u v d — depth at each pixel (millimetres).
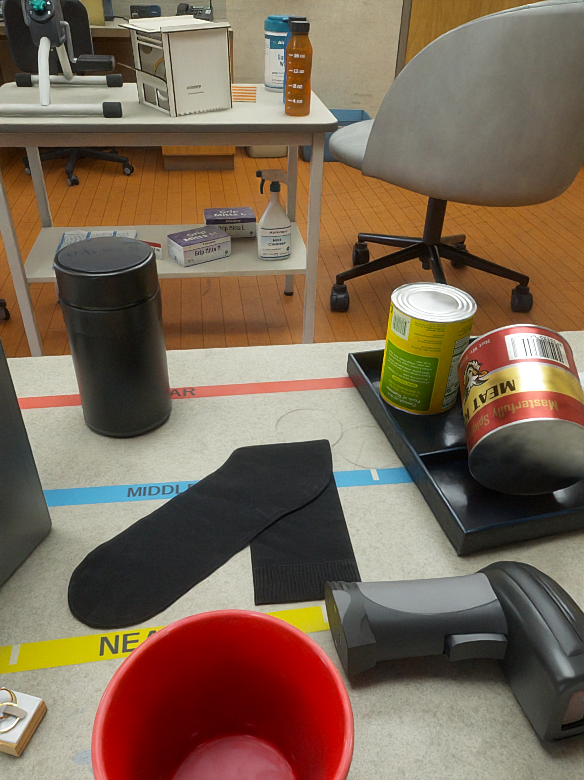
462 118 1755
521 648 351
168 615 415
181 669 310
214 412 595
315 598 426
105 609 413
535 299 2483
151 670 295
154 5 3412
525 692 355
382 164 1939
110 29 3186
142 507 493
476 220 3192
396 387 588
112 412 541
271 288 2490
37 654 389
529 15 1593
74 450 545
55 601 421
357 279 2582
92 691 371
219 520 481
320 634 407
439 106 1767
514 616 354
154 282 506
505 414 451
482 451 467
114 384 524
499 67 1667
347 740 259
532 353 480
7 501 413
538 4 1592
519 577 372
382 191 3526
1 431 393
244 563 451
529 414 441
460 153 1800
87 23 3076
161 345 540
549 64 1652
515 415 445
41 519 453
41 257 1945
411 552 464
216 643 311
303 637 296
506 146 1771
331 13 3816
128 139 1618
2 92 1813
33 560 448
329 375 652
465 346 566
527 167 1814
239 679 326
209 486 510
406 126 1845
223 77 1658
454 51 1690
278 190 1866
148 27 1565
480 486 509
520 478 487
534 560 462
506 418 448
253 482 513
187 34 1549
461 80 1712
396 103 1840
